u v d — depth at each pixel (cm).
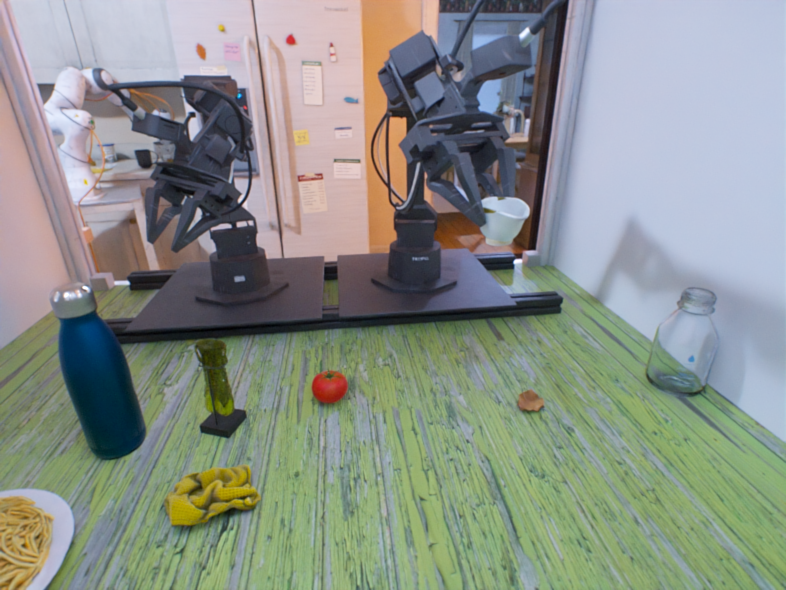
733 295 70.1
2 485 58.1
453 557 48.2
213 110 68.7
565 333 92.3
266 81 223.9
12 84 95.0
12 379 79.7
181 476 58.9
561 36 314.2
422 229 103.0
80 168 209.6
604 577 46.2
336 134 238.1
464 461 60.6
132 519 53.1
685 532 50.8
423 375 79.1
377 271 110.6
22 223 97.1
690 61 75.9
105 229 261.2
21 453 63.2
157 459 61.7
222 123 65.4
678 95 78.8
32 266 99.4
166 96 292.5
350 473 58.9
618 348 86.8
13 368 82.9
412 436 65.1
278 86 225.5
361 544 49.7
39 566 46.1
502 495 55.5
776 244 62.9
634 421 67.7
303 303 96.2
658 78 83.3
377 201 339.4
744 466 59.6
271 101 222.0
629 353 85.1
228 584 45.9
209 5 208.3
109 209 207.8
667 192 82.6
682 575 46.4
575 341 89.3
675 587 45.3
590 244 108.6
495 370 80.3
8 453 63.3
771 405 65.1
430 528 51.4
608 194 100.3
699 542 49.7
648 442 63.7
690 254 78.1
